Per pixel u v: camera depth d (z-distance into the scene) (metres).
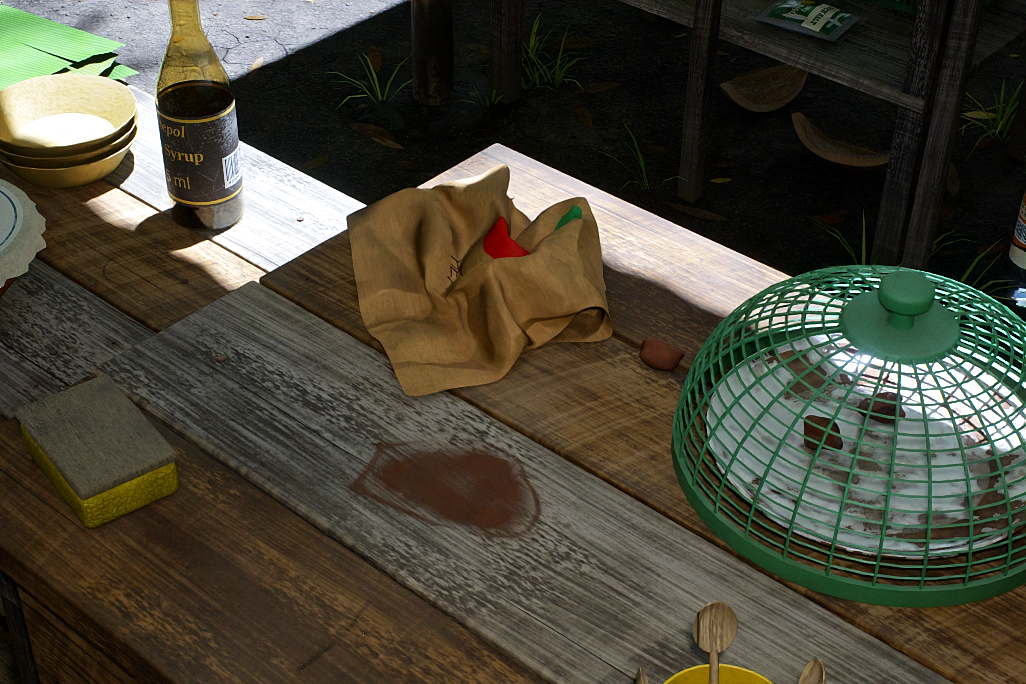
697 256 1.182
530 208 1.231
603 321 1.098
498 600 0.901
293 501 0.963
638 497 0.975
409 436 1.013
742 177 2.929
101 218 1.426
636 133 3.051
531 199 1.241
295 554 0.927
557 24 3.418
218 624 0.883
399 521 0.951
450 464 0.991
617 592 0.908
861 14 2.728
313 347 1.085
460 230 1.149
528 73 3.211
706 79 2.708
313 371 1.064
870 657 0.873
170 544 0.932
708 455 1.004
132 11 3.426
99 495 0.928
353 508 0.959
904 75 2.553
